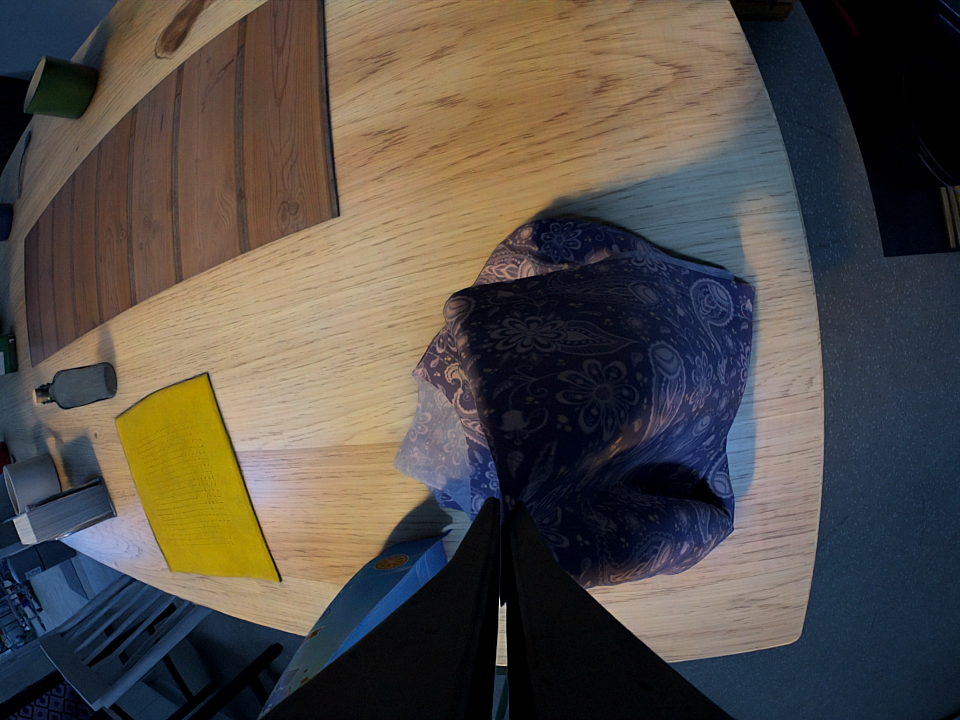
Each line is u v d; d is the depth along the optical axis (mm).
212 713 1014
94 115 341
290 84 255
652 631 246
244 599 349
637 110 206
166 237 307
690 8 185
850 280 781
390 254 255
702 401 158
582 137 217
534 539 74
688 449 179
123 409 365
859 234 757
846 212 759
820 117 735
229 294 295
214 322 304
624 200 217
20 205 445
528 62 217
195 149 287
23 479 403
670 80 198
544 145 223
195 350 315
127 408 362
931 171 500
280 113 260
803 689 917
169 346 325
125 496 393
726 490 205
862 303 779
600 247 200
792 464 210
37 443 496
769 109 185
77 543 494
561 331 137
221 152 279
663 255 193
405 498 277
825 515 863
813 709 911
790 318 201
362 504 287
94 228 346
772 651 937
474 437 239
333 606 214
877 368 786
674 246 213
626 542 123
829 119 729
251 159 271
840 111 714
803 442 207
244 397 304
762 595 223
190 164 290
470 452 241
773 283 201
